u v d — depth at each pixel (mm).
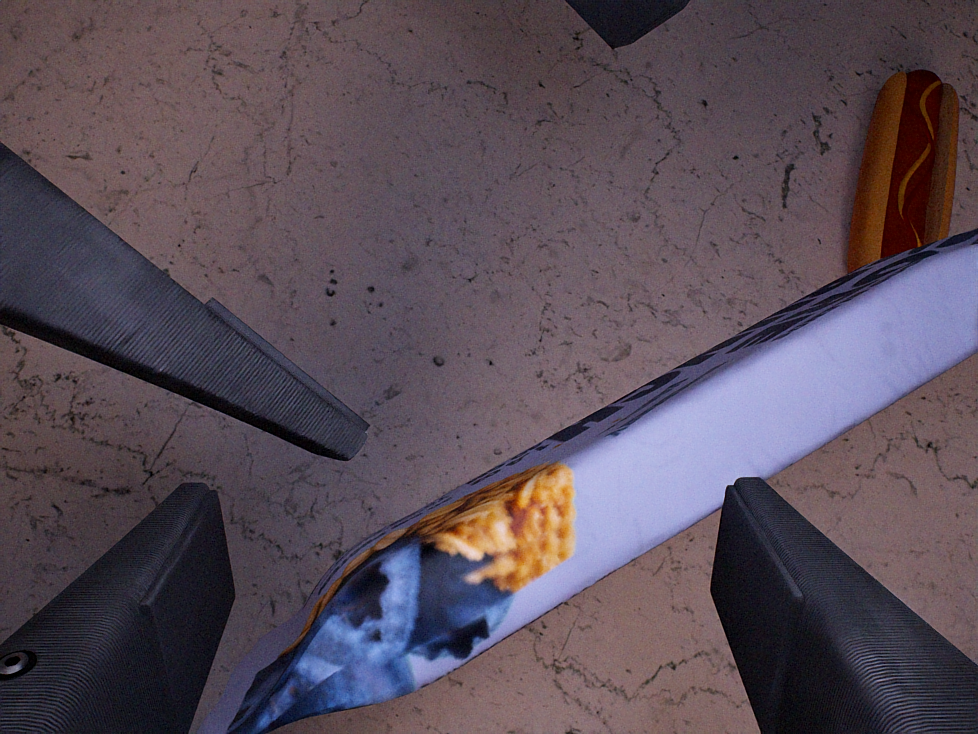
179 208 428
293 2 472
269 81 454
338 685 89
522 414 398
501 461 390
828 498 389
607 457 99
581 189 438
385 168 439
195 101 449
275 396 84
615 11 123
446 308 414
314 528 378
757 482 99
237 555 373
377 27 468
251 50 460
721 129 452
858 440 398
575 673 361
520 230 429
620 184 440
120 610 76
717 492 100
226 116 446
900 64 470
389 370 403
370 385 400
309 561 373
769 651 86
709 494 100
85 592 78
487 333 411
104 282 76
